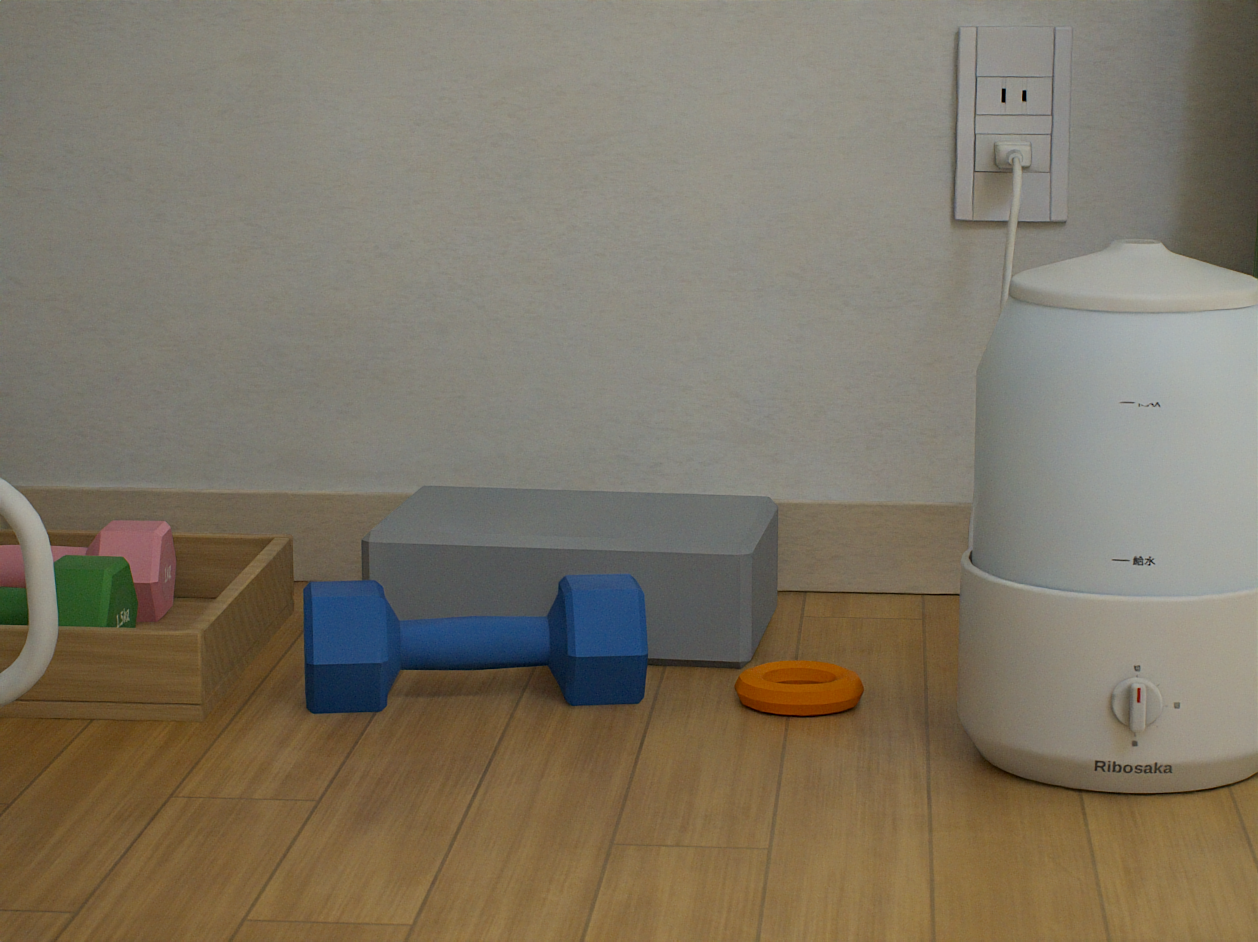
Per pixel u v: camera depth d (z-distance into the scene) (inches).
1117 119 75.42
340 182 77.41
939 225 76.28
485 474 78.46
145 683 65.82
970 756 63.32
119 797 60.43
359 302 77.93
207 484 79.15
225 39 77.00
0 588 68.87
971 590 61.91
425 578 70.97
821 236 76.58
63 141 77.84
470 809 59.66
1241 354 59.61
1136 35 75.01
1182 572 59.58
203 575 75.51
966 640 62.35
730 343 77.28
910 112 75.83
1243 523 59.95
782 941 52.22
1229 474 59.53
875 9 75.45
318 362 78.31
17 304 78.72
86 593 67.69
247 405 78.68
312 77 76.98
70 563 68.46
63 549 73.52
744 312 77.10
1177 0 74.77
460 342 77.89
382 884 55.18
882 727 65.49
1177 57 75.02
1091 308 59.49
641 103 76.37
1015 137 75.40
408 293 77.77
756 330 77.16
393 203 77.38
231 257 78.01
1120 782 60.42
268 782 61.44
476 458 78.40
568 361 77.73
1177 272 60.23
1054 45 74.97
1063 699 60.19
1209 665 59.83
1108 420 59.12
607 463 78.12
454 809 59.65
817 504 77.52
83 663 65.86
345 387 78.36
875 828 58.48
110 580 67.84
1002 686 61.13
